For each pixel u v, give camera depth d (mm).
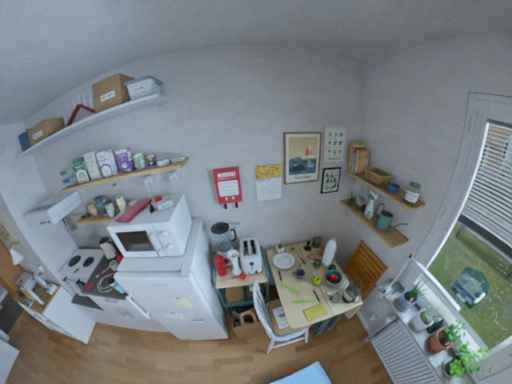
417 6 203
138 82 662
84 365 647
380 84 861
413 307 685
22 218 607
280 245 1554
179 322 1010
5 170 438
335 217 1587
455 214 502
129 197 1156
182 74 854
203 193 1254
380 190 913
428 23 254
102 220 965
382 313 1002
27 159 674
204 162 1151
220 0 381
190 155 1111
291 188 1353
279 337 995
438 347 343
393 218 989
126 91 710
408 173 819
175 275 774
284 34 706
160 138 1017
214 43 776
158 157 1072
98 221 961
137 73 777
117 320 1085
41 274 796
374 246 1207
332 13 441
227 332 1329
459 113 387
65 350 671
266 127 1109
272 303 1252
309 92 1029
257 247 1249
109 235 1266
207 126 1044
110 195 1113
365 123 1147
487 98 221
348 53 863
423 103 585
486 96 223
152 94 736
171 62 800
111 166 881
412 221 810
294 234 1588
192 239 1049
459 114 388
